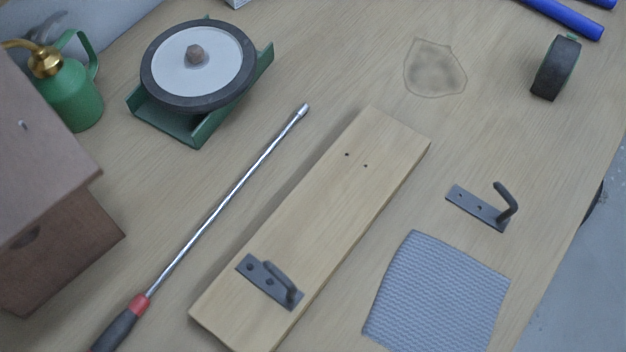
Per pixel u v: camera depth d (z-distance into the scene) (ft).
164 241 1.880
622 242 4.925
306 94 2.197
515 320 1.700
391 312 1.726
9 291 1.583
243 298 1.705
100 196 1.980
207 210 1.939
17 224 1.293
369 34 2.361
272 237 1.812
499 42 2.322
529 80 2.208
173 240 1.882
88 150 2.088
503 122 2.102
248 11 2.457
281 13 2.444
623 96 2.156
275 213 1.857
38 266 1.618
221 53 2.108
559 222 1.873
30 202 1.317
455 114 2.127
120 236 1.865
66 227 1.605
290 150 2.061
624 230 4.988
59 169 1.358
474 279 1.773
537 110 2.128
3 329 1.723
